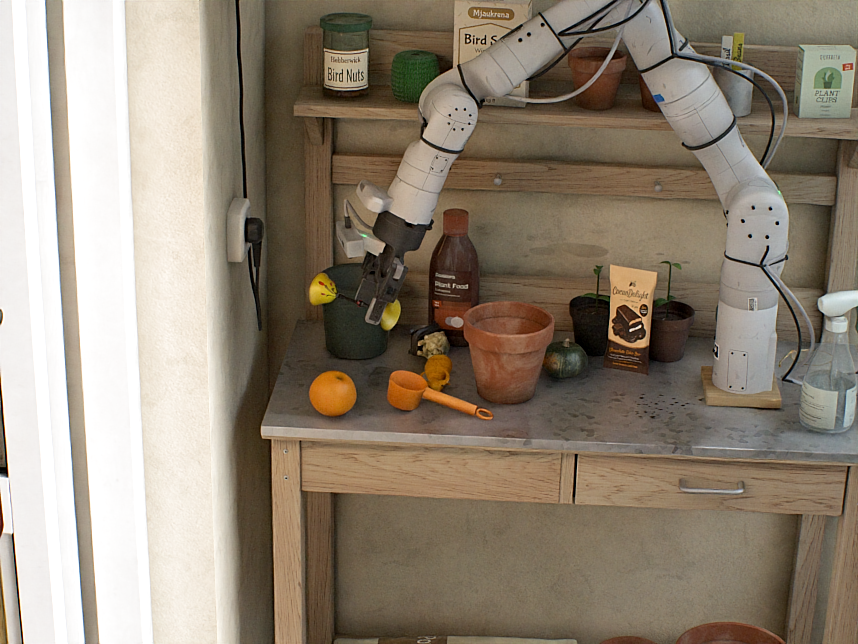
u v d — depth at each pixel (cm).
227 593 295.0
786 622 341.4
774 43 302.4
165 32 250.4
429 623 349.3
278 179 317.8
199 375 269.6
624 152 311.5
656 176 308.9
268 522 338.8
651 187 309.7
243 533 309.3
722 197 289.0
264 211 317.2
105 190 253.3
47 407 264.8
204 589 283.4
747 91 292.9
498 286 318.7
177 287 264.6
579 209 315.9
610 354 303.8
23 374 258.1
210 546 280.4
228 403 288.6
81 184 253.2
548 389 297.8
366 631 351.0
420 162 272.7
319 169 311.5
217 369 277.2
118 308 259.9
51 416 266.7
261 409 324.1
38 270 256.9
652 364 307.3
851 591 289.9
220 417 281.7
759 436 283.5
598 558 341.4
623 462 284.5
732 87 292.0
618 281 298.9
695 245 316.8
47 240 256.2
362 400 292.9
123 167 253.6
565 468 285.8
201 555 281.2
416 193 273.8
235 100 282.1
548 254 319.4
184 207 259.9
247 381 306.8
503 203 316.5
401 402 288.1
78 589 277.8
